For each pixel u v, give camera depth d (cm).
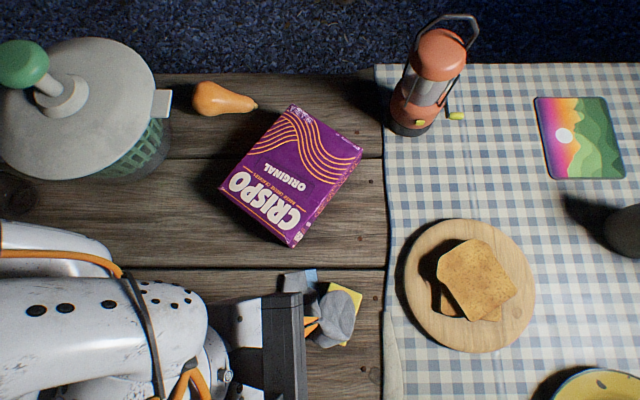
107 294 19.7
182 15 165.0
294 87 65.6
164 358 19.9
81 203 59.2
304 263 55.7
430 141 61.7
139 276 55.4
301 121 55.5
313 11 165.0
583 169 59.5
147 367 19.3
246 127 63.2
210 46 160.2
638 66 66.0
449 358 51.2
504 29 161.0
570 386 48.0
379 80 65.7
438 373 50.6
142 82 50.2
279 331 25.6
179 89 65.8
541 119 62.5
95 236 57.5
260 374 25.9
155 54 159.3
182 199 59.2
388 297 53.8
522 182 59.2
